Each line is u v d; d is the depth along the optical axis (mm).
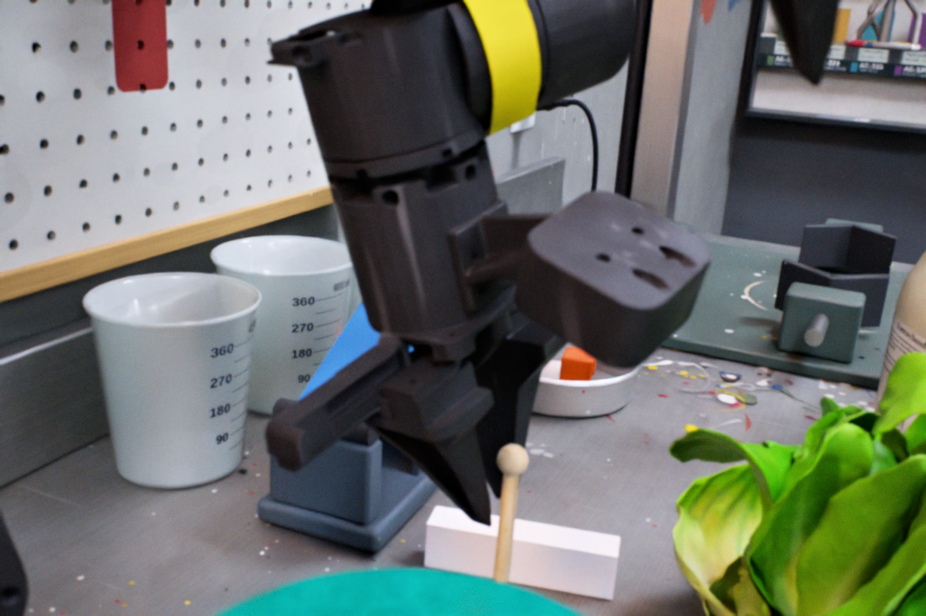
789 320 787
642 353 282
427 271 320
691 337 819
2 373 524
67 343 562
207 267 703
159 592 456
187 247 678
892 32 2447
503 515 384
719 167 2560
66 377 566
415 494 530
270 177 709
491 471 399
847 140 2571
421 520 532
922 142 2494
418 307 327
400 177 317
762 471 350
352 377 323
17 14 488
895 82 2474
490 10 302
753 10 2584
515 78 313
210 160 644
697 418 687
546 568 473
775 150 2656
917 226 2552
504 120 324
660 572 497
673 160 951
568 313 284
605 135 1553
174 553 487
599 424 667
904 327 640
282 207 723
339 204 325
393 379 329
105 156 559
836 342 776
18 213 511
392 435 372
